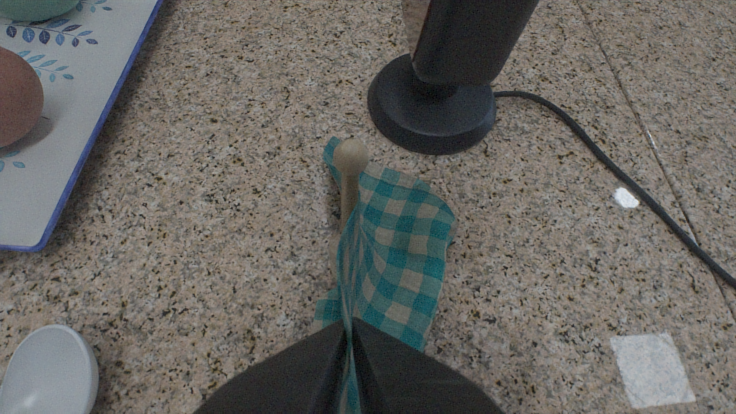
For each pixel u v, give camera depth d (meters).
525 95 0.293
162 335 0.213
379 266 0.222
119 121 0.279
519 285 0.232
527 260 0.240
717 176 0.273
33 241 0.218
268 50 0.317
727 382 0.210
